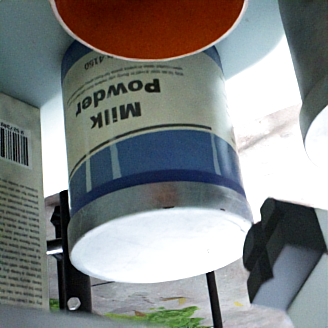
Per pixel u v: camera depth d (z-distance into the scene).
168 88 0.343
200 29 0.282
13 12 0.340
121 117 0.333
